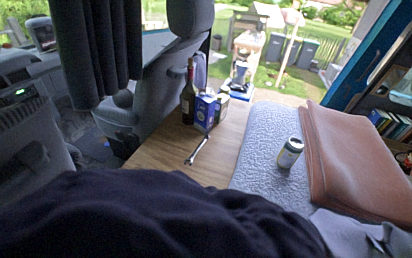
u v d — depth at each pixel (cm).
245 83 150.6
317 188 50.5
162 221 25.5
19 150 33.6
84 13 37.6
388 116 85.2
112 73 52.5
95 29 41.9
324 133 68.4
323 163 52.8
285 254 22.9
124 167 69.8
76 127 158.8
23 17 331.4
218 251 23.2
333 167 50.6
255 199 32.5
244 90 142.1
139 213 26.6
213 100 78.3
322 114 79.3
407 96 92.2
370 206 45.3
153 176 34.4
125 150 128.6
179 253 23.0
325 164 51.9
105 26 42.3
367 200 46.6
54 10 31.6
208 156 77.6
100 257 20.7
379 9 328.8
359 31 401.1
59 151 47.7
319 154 57.9
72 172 29.7
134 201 27.9
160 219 25.8
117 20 45.2
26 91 91.6
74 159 63.2
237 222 26.4
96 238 20.9
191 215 27.5
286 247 23.4
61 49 37.1
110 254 21.1
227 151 80.6
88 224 20.9
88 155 138.0
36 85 96.2
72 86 43.4
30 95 94.8
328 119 78.1
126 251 21.6
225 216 27.5
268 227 26.3
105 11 40.0
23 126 31.1
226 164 74.7
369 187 49.9
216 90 344.3
